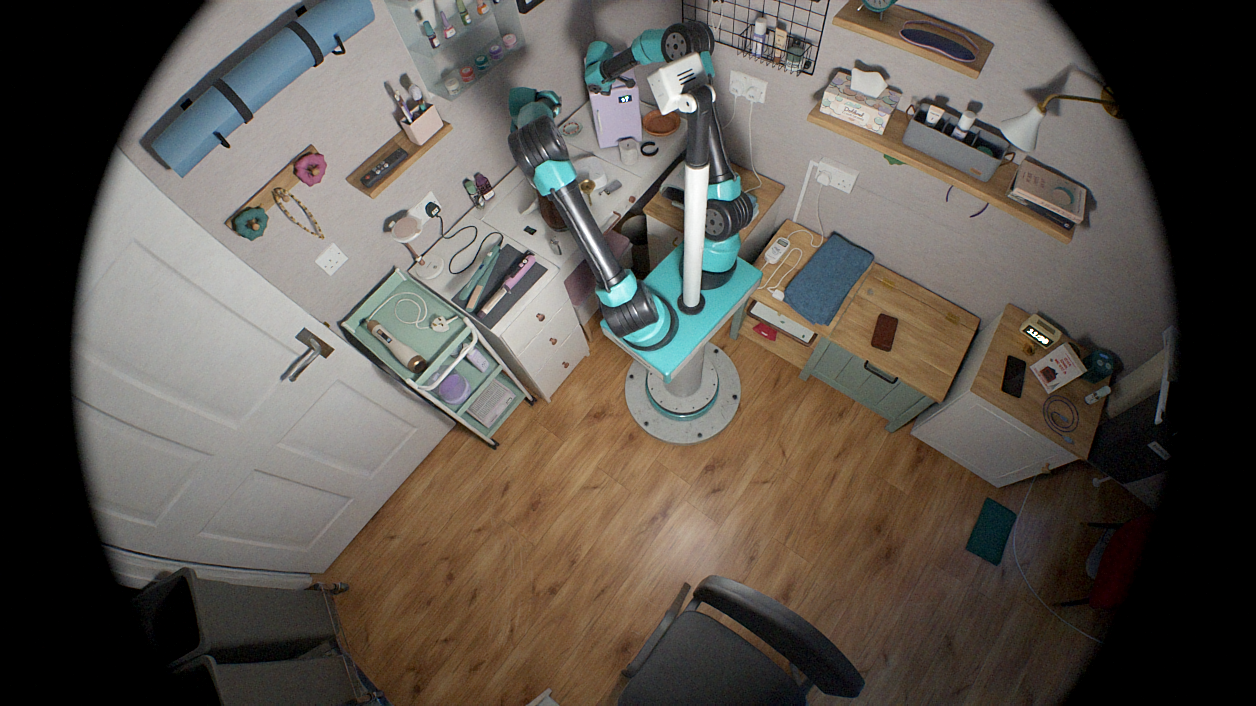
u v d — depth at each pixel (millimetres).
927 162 1283
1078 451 1388
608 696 1784
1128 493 1834
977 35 1069
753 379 2264
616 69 1374
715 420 2152
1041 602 1727
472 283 1622
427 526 2129
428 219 1737
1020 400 1480
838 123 1373
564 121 2052
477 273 1650
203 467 1296
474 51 1502
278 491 1602
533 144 1026
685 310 1500
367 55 1236
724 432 2173
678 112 1983
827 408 2170
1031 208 1182
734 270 1518
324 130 1259
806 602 1853
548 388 2175
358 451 1849
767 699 1341
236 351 1213
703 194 1057
